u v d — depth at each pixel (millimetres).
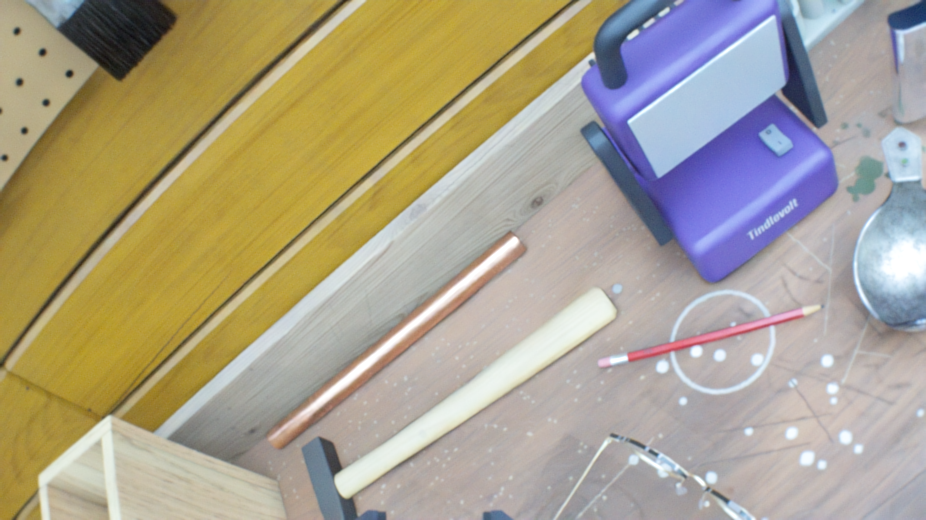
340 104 536
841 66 568
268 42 480
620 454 522
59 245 500
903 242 466
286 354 647
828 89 566
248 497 619
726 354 515
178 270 566
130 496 492
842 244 503
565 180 655
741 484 465
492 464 571
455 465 588
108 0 366
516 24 555
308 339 647
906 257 464
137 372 613
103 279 538
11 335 525
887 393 436
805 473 444
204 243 561
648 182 545
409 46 529
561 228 645
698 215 509
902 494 397
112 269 536
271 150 535
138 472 517
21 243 482
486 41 554
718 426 493
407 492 598
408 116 569
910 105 476
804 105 484
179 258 559
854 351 464
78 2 357
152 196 516
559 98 592
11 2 352
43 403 585
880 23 563
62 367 571
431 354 654
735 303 530
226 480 608
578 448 541
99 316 557
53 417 600
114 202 502
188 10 439
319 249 616
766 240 517
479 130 608
